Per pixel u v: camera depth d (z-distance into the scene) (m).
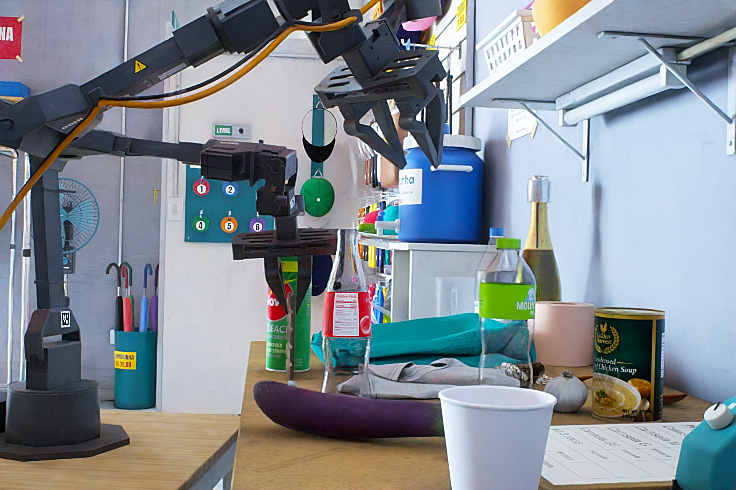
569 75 1.315
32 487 0.987
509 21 1.379
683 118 1.204
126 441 1.203
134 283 5.275
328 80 0.873
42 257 1.190
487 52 1.565
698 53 1.064
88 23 5.233
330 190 4.145
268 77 4.279
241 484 0.674
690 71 1.187
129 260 5.271
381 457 0.771
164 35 5.288
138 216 5.276
